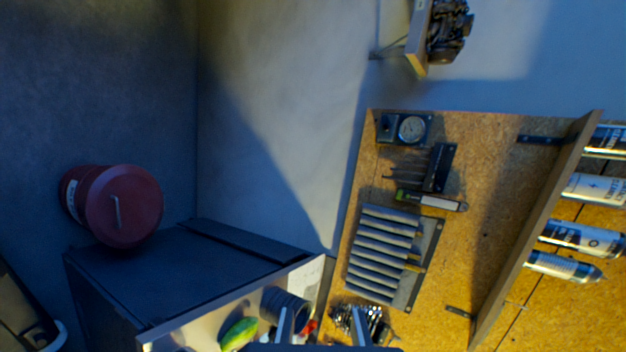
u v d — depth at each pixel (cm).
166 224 155.4
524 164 61.7
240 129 126.0
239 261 109.4
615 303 56.8
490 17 58.1
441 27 57.8
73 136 102.9
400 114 77.3
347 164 98.2
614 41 46.3
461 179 72.7
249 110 118.9
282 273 96.6
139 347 61.1
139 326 68.5
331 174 103.9
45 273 115.0
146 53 109.5
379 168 87.9
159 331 63.5
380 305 103.7
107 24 94.4
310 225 118.2
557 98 55.3
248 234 135.2
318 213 113.6
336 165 101.2
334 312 119.2
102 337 99.2
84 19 88.6
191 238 131.4
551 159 57.7
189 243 124.9
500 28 57.7
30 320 100.2
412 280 91.9
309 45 91.3
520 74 58.3
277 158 118.0
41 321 102.9
